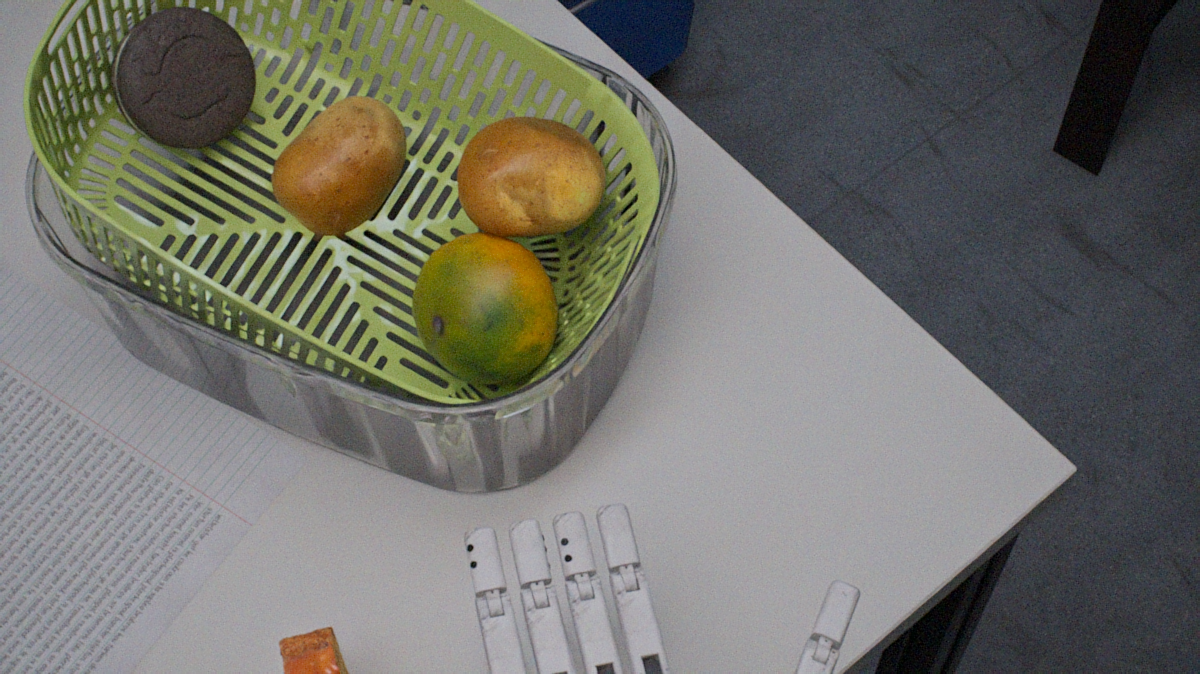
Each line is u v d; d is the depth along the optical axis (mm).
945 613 1041
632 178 909
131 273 900
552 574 886
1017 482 908
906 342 952
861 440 922
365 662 864
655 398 937
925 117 2041
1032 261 1937
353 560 892
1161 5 1737
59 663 865
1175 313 1900
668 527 898
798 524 898
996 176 1997
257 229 931
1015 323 1897
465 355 878
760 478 912
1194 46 2090
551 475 915
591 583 763
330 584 885
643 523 900
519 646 745
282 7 949
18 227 1001
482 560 761
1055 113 2041
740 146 2025
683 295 970
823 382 940
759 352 950
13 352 958
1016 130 2030
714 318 962
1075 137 1968
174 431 931
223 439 928
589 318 883
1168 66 2075
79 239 886
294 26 958
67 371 951
